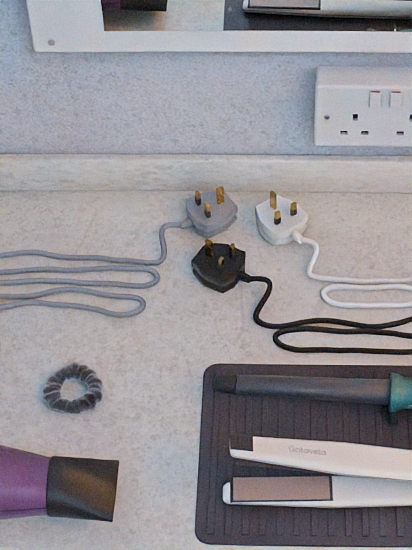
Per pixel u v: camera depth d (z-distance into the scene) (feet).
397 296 4.516
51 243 4.750
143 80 4.545
